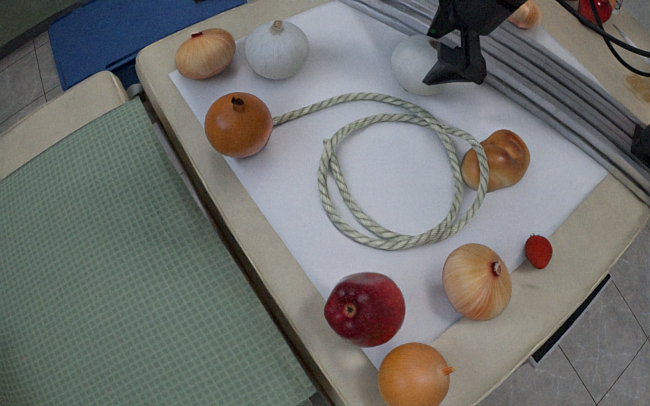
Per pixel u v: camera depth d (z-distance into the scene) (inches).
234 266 17.99
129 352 15.74
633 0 61.84
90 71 40.75
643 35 29.21
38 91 54.61
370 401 16.61
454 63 17.00
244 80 22.51
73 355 15.39
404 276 18.76
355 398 16.71
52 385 14.71
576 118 21.39
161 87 22.27
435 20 20.28
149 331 16.14
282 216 19.50
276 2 25.51
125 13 44.71
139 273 17.03
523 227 20.13
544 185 21.22
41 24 58.37
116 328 16.08
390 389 14.75
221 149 18.78
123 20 44.17
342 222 19.14
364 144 21.32
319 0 25.79
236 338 16.40
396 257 19.09
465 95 23.20
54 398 14.48
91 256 17.20
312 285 18.43
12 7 49.35
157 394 15.15
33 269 16.70
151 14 44.64
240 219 19.46
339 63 23.42
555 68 22.90
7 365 14.42
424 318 18.06
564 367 43.70
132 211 18.13
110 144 19.48
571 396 42.27
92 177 18.61
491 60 22.47
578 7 27.28
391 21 24.56
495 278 16.55
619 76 25.96
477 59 17.11
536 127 22.78
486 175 19.25
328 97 22.36
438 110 22.57
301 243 19.05
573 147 22.49
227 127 18.12
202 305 16.81
